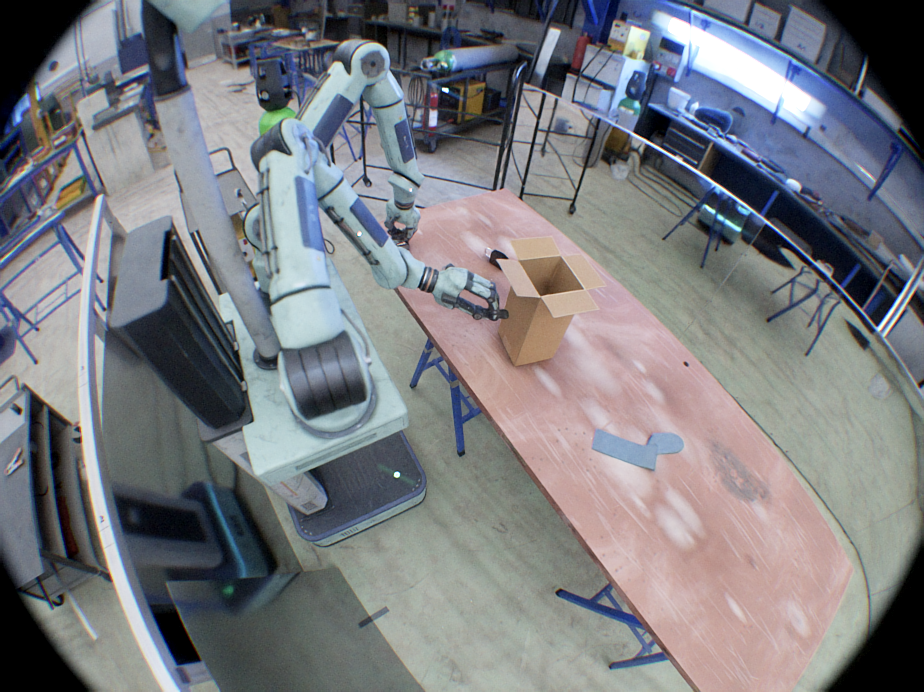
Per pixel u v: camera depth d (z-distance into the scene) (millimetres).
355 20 5626
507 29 4084
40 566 599
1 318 1787
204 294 608
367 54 588
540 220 1464
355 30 5772
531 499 1616
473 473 1671
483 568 1415
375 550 1419
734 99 2533
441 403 1876
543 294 1000
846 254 2269
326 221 2704
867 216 1924
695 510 795
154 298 404
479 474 1671
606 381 1014
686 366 1094
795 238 2642
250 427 647
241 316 618
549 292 989
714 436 930
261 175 514
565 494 812
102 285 2134
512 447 893
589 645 1221
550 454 870
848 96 1313
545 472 841
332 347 496
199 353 507
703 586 675
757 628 588
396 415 701
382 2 5332
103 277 2185
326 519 1243
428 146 3446
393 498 1322
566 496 809
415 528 1495
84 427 558
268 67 1347
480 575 1396
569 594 1281
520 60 4242
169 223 502
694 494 822
